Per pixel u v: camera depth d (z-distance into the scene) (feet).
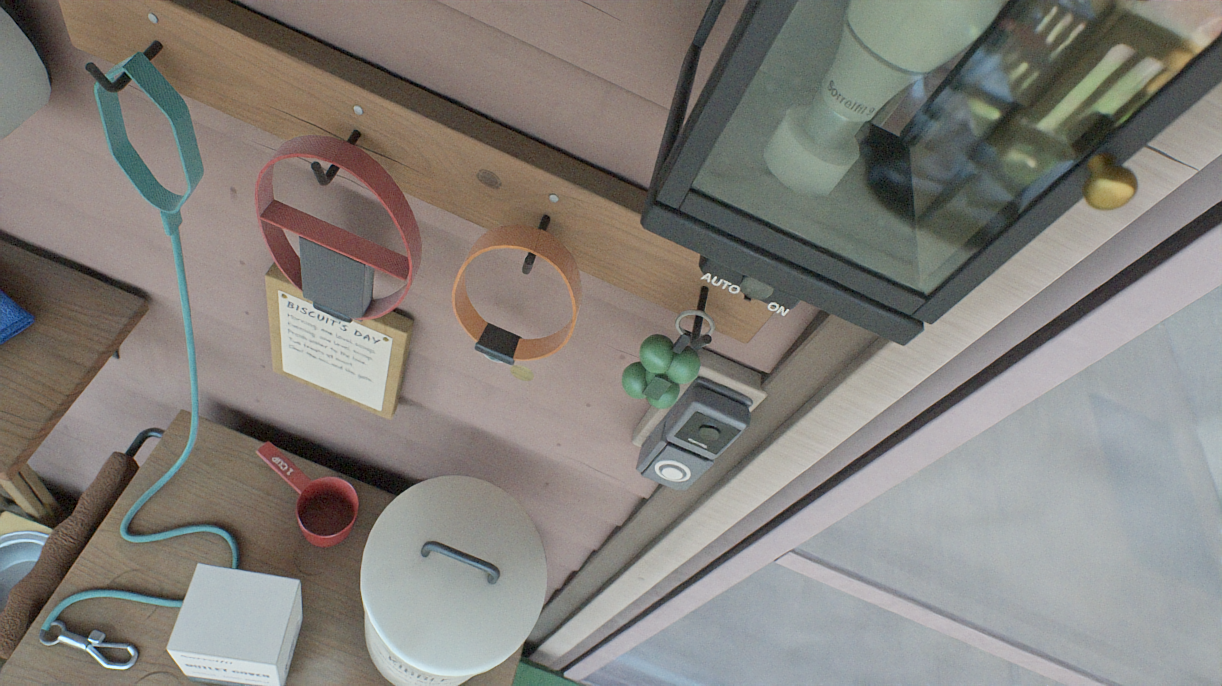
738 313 1.881
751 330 1.916
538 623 4.504
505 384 2.626
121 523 2.966
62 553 3.012
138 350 3.244
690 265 1.800
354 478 3.647
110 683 2.689
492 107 1.747
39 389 2.541
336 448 3.502
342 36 1.712
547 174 1.710
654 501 2.918
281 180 2.167
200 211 2.392
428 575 2.481
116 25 1.719
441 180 1.812
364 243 1.969
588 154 1.774
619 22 1.501
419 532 2.554
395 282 2.342
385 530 2.527
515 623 2.492
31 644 2.679
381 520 2.547
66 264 2.880
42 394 2.535
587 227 1.798
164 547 2.984
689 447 2.322
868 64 1.018
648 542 3.217
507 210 1.828
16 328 2.597
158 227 2.486
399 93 1.700
